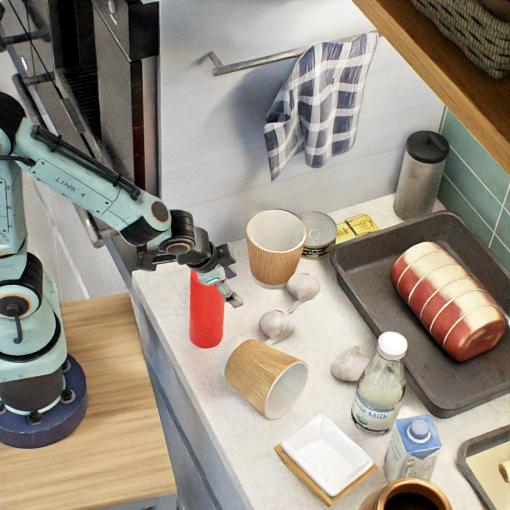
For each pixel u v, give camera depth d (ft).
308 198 6.046
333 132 5.446
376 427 5.069
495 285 5.782
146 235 4.167
